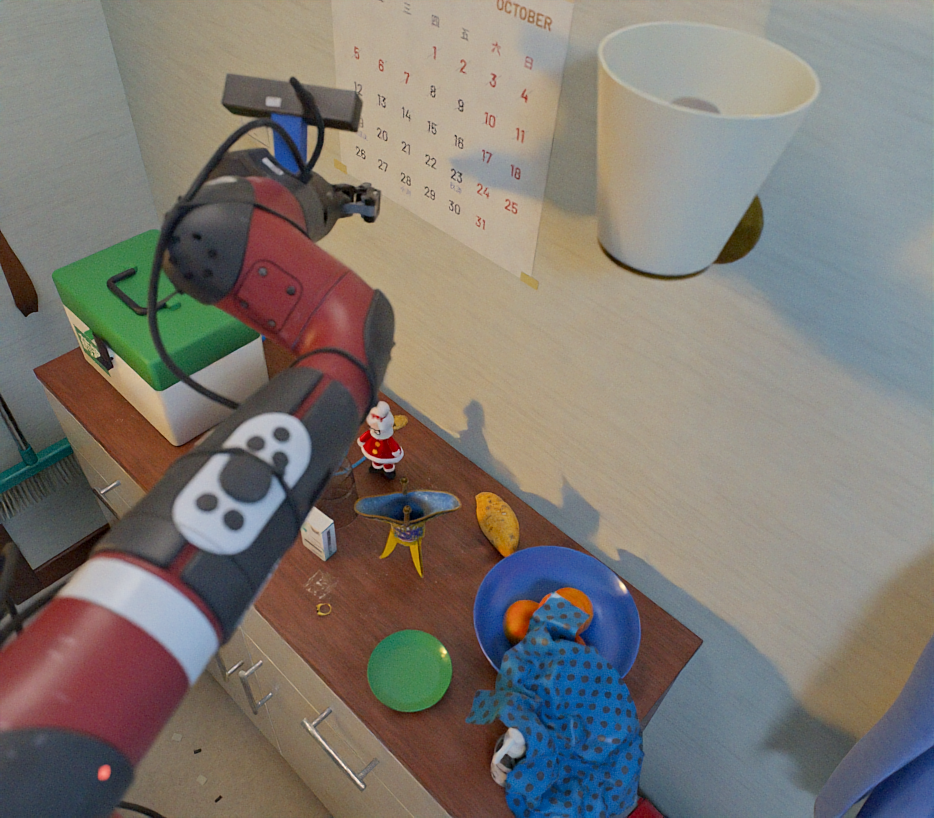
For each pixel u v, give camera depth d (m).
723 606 1.031
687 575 1.050
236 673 1.496
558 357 1.003
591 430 1.033
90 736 0.357
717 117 0.495
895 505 0.763
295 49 1.052
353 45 0.965
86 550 2.080
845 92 0.601
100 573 0.408
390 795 1.086
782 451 0.827
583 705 0.935
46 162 1.451
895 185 0.611
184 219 0.568
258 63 1.129
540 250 0.924
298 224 0.630
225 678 1.353
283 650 1.084
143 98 1.447
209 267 0.574
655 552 1.073
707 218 0.569
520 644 0.964
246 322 0.609
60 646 0.374
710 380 0.845
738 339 0.791
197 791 1.734
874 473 0.761
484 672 1.013
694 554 1.017
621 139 0.546
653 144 0.527
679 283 0.807
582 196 0.837
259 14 1.067
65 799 0.343
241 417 0.500
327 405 0.524
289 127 0.701
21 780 0.332
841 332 0.708
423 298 1.147
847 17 0.573
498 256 0.981
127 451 1.220
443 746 0.946
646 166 0.544
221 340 1.170
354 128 0.701
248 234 0.577
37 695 0.355
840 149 0.625
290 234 0.599
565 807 0.875
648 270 0.618
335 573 1.098
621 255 0.622
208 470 0.459
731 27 0.635
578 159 0.814
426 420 1.331
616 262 0.634
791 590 0.926
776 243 0.707
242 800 1.727
